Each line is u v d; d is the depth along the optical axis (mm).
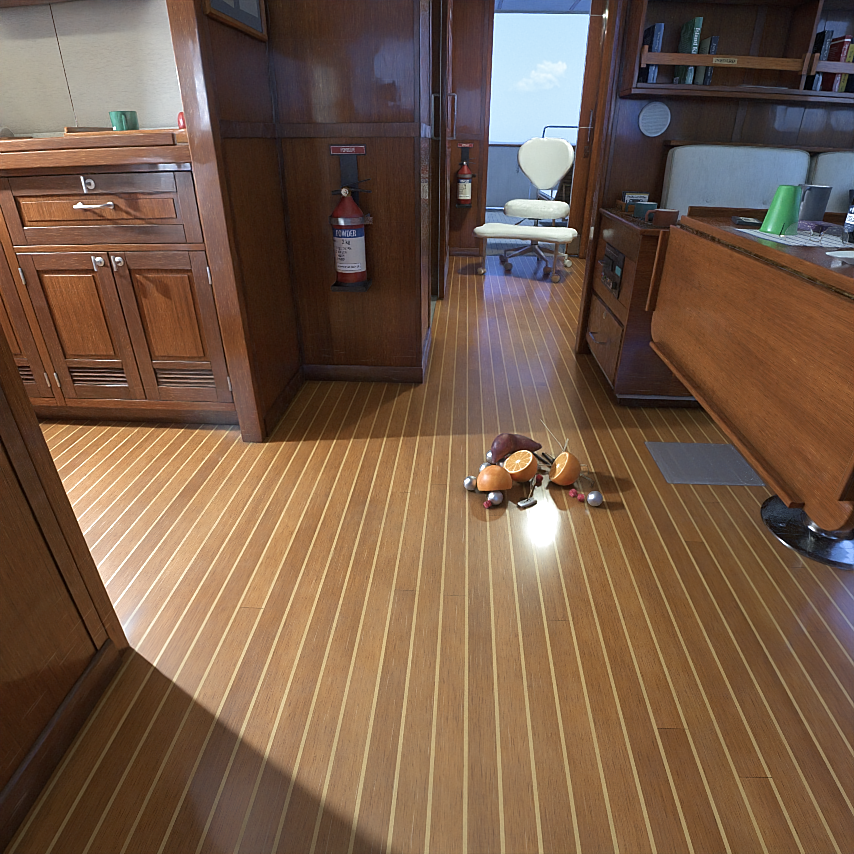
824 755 860
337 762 863
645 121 2032
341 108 1752
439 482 1584
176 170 1435
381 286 2040
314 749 882
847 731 895
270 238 1797
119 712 932
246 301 1608
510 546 1337
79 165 1401
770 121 2007
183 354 1708
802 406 891
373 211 1908
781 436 950
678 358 1430
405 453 1729
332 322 2122
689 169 2005
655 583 1222
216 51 1336
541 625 1117
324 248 1983
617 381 1945
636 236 1750
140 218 1507
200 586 1209
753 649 1056
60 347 1718
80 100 1776
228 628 1105
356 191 1871
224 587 1208
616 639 1084
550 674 1013
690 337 1356
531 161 4072
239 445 1769
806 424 879
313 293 2069
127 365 1736
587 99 4048
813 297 867
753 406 1048
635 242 1760
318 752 878
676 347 1445
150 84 1744
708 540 1353
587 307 2410
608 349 2061
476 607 1161
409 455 1718
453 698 969
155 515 1437
